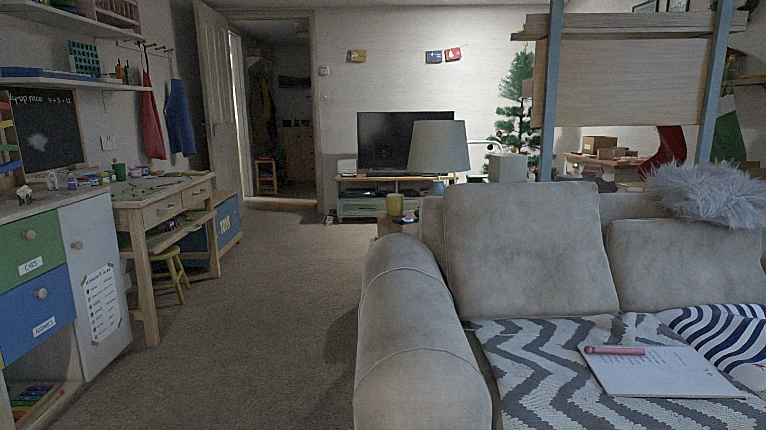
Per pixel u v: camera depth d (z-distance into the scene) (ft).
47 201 5.424
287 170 22.380
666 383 3.498
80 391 6.080
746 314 4.464
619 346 4.043
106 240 6.390
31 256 5.000
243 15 14.567
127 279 9.605
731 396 3.327
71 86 7.387
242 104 18.814
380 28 14.759
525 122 14.207
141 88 8.883
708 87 5.465
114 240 6.584
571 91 5.521
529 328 4.486
